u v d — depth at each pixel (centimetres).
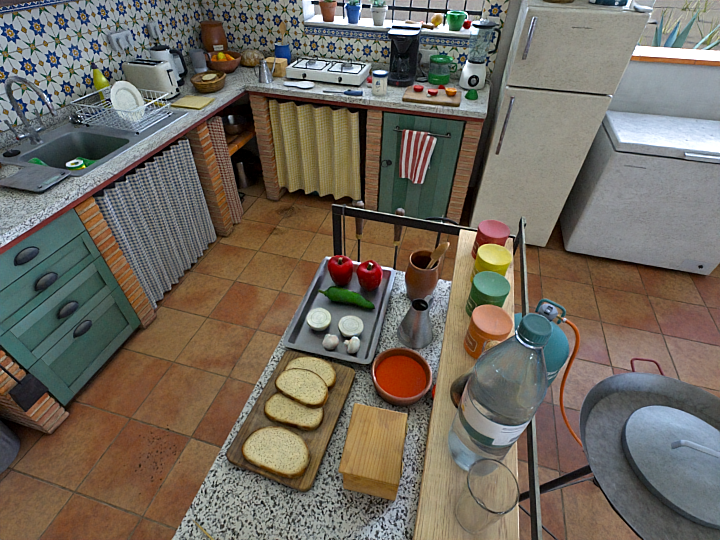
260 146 291.2
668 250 252.0
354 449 76.0
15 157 178.0
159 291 230.3
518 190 253.0
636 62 243.8
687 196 227.4
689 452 93.3
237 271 258.2
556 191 246.5
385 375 96.0
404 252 275.4
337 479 80.7
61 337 170.1
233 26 296.6
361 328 106.0
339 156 282.0
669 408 104.2
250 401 93.2
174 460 168.7
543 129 224.6
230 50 308.2
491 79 271.9
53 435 176.3
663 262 258.4
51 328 165.6
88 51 217.5
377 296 119.4
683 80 243.4
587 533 151.2
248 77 271.9
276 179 310.6
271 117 279.2
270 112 276.6
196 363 205.0
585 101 209.7
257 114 274.7
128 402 188.3
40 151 187.2
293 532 73.7
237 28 296.8
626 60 193.5
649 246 253.7
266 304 236.6
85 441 174.4
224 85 258.4
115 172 175.7
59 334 168.9
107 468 166.1
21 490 159.7
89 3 213.1
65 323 170.6
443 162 258.8
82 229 169.3
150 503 156.6
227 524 74.6
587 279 257.4
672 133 226.5
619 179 231.4
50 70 200.4
